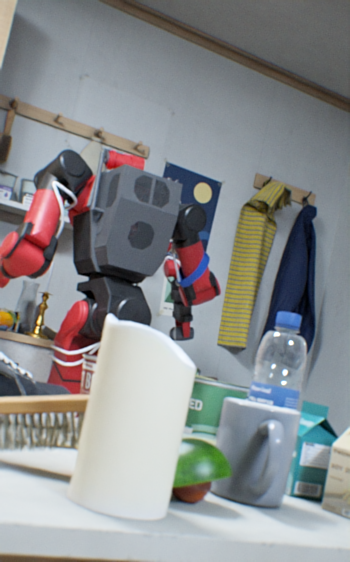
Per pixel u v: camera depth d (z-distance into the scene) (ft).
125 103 9.928
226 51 10.625
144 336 1.770
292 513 2.257
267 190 10.581
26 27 9.266
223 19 9.833
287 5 9.123
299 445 2.589
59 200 6.550
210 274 7.760
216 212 10.635
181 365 1.798
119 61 9.877
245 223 10.829
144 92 10.060
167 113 10.233
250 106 10.887
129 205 6.576
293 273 10.770
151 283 10.154
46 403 2.076
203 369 10.570
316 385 11.238
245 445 2.241
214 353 10.654
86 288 6.946
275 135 11.110
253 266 10.672
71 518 1.625
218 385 3.155
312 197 11.404
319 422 2.674
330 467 2.454
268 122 11.045
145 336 1.770
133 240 6.664
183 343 10.407
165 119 10.219
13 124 9.205
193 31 10.285
